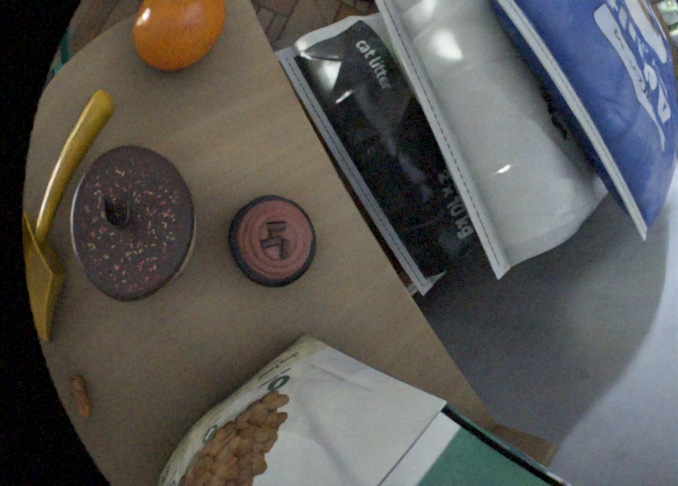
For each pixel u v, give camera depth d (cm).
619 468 28.5
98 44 14.7
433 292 90.4
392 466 10.8
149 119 19.3
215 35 19.2
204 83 22.5
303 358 20.3
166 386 18.0
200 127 22.2
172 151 20.6
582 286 61.5
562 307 59.1
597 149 34.0
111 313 16.0
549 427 38.2
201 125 22.3
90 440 10.1
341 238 29.8
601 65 31.2
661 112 40.4
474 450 11.5
